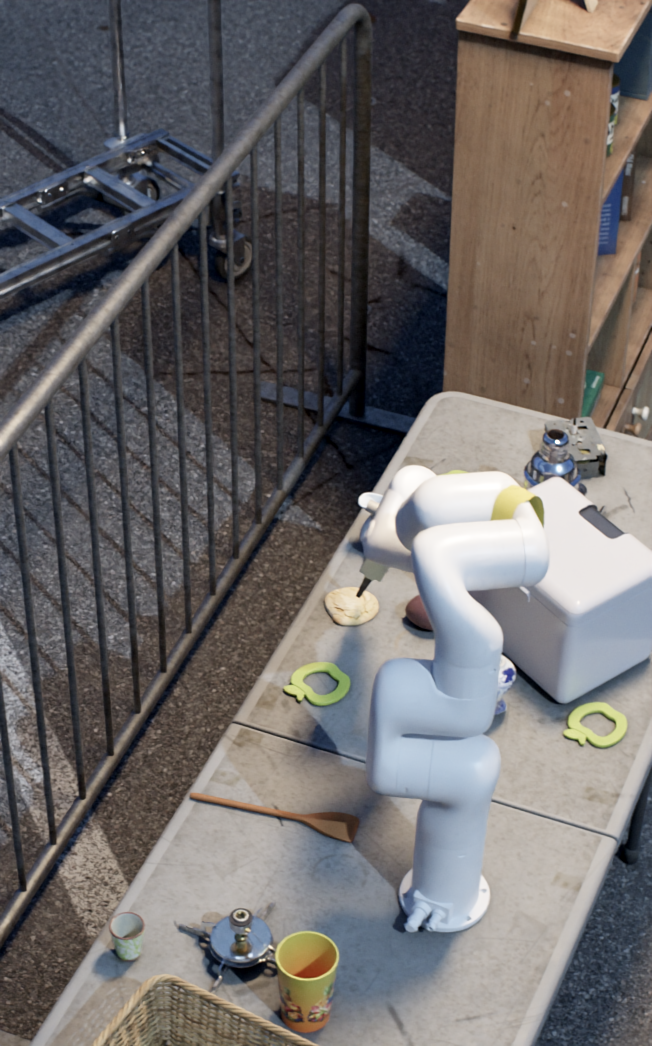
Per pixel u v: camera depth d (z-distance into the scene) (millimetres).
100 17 6526
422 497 2693
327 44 4050
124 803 4097
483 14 3478
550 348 3827
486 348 3896
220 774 3133
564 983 3708
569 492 3236
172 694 4308
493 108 3560
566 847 2985
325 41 4052
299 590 4515
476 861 2830
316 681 3264
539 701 3203
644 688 3209
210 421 4008
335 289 5336
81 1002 2839
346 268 5404
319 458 4838
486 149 3620
